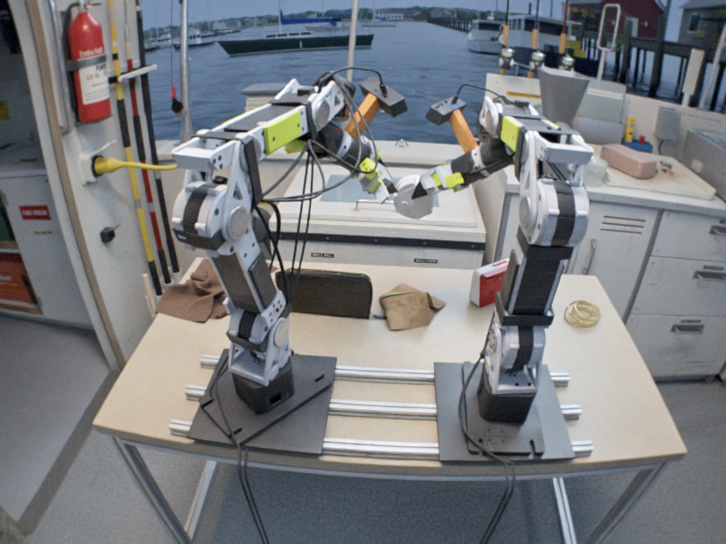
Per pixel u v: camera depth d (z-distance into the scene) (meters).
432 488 1.463
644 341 1.668
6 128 1.973
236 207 0.535
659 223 1.393
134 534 1.234
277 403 0.755
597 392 0.822
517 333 0.665
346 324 1.007
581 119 1.685
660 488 1.365
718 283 1.491
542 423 0.734
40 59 1.166
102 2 1.433
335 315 1.029
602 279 1.537
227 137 0.522
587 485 1.424
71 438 1.529
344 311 1.015
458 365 0.862
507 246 1.507
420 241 1.521
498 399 0.700
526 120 0.651
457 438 0.715
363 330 0.991
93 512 1.276
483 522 1.338
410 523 1.347
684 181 1.483
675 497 1.323
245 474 0.652
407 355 0.925
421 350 0.938
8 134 1.992
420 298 0.988
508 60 1.619
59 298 1.942
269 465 0.748
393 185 0.832
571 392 0.827
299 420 0.746
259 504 1.393
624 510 0.800
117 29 1.579
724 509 1.259
